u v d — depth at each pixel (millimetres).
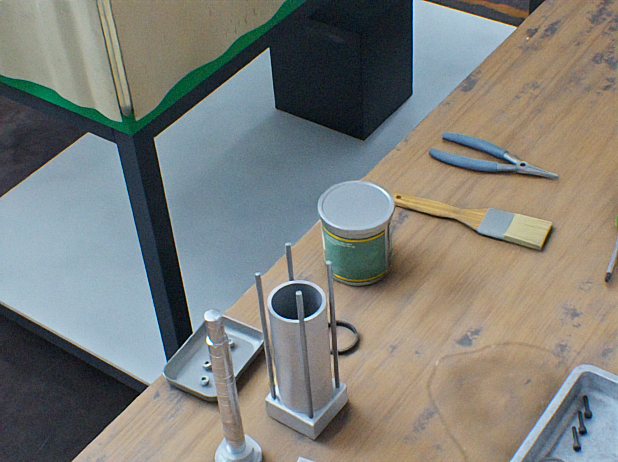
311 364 1078
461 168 1455
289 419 1137
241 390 1191
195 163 2554
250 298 1297
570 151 1466
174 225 2392
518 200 1398
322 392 1115
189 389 1178
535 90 1578
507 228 1343
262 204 2426
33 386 2375
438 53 2837
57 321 2194
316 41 2468
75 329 2174
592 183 1414
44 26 1508
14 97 1718
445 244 1345
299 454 1122
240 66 1744
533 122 1520
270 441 1137
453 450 1113
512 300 1266
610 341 1209
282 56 2567
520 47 1665
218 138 2622
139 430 1159
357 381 1190
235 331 1252
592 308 1248
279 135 2615
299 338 1048
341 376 1197
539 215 1374
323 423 1135
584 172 1431
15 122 3134
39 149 3028
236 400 1049
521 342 1217
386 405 1162
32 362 2428
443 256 1329
